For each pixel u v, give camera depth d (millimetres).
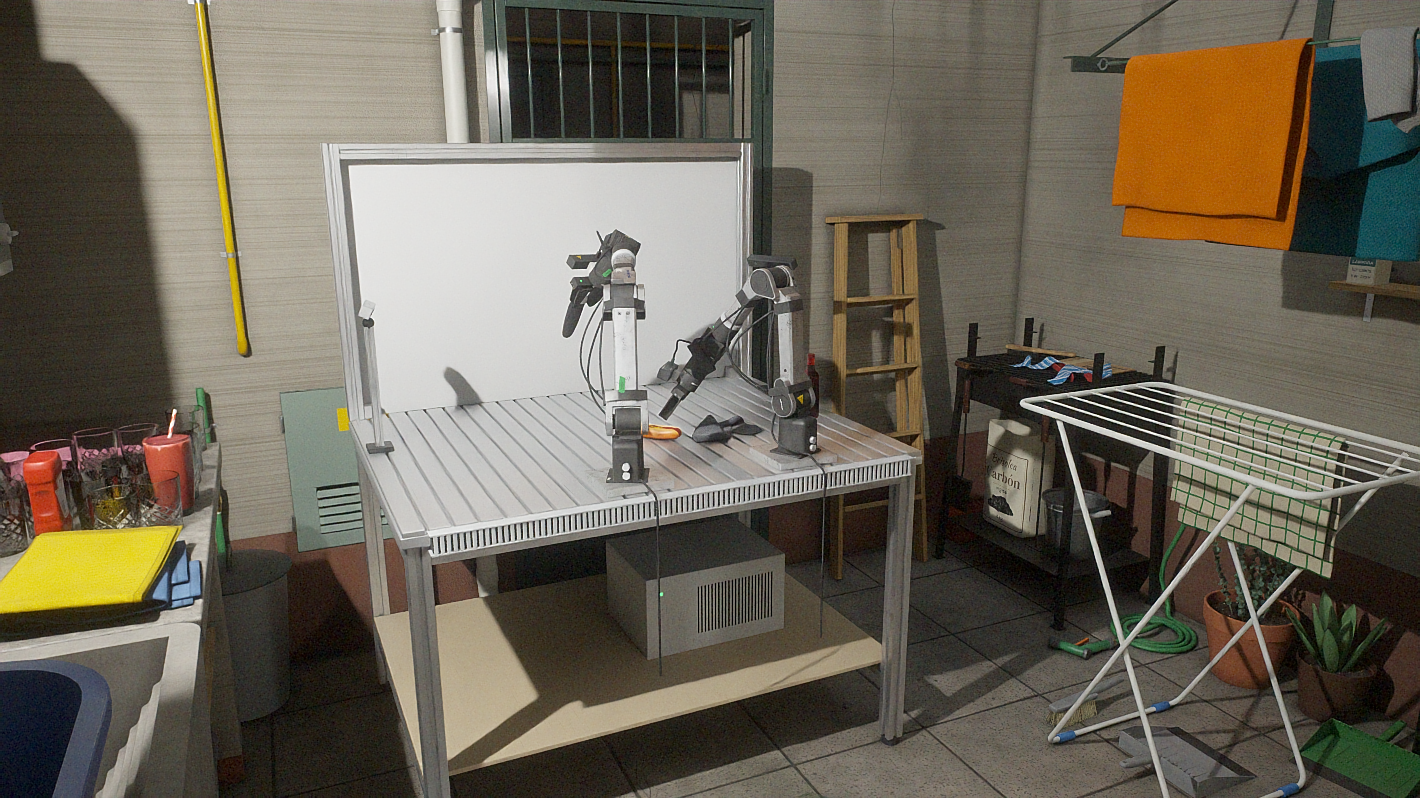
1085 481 3684
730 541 2780
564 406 2836
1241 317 3020
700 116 4767
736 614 2672
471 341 2822
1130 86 2273
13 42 2424
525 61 4372
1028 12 3624
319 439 2934
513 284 2837
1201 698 2838
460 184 2711
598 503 2069
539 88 4404
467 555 1982
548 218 2837
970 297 3815
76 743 704
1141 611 3363
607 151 2835
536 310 2884
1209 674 2961
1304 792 2419
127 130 2562
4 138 2460
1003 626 3263
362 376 2715
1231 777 2434
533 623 2786
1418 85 1735
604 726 2288
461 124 2824
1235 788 2435
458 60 2782
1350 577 2793
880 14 3378
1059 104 3601
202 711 1355
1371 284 2557
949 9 3485
